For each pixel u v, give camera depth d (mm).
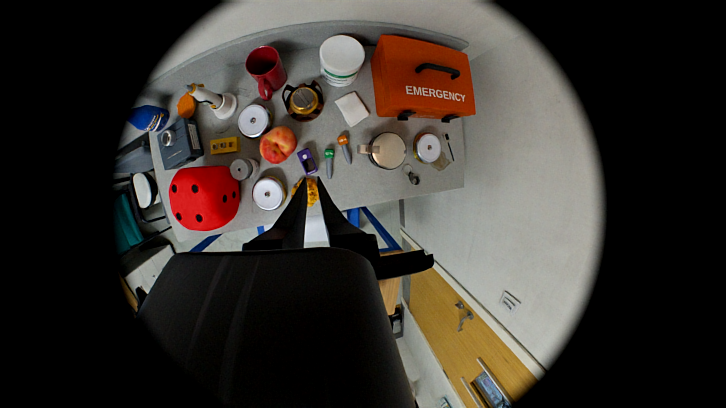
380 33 301
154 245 1094
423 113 389
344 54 285
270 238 89
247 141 377
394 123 441
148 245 1069
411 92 316
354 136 432
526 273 393
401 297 1891
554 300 274
